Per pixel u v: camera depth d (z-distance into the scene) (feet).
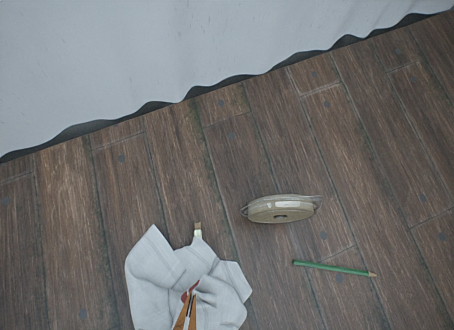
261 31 1.566
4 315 1.416
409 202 1.679
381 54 1.992
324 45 1.942
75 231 1.550
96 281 1.480
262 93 1.855
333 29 1.817
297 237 1.591
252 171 1.695
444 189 1.712
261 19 1.493
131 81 1.556
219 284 1.368
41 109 1.500
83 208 1.589
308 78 1.905
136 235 1.558
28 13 1.047
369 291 1.521
